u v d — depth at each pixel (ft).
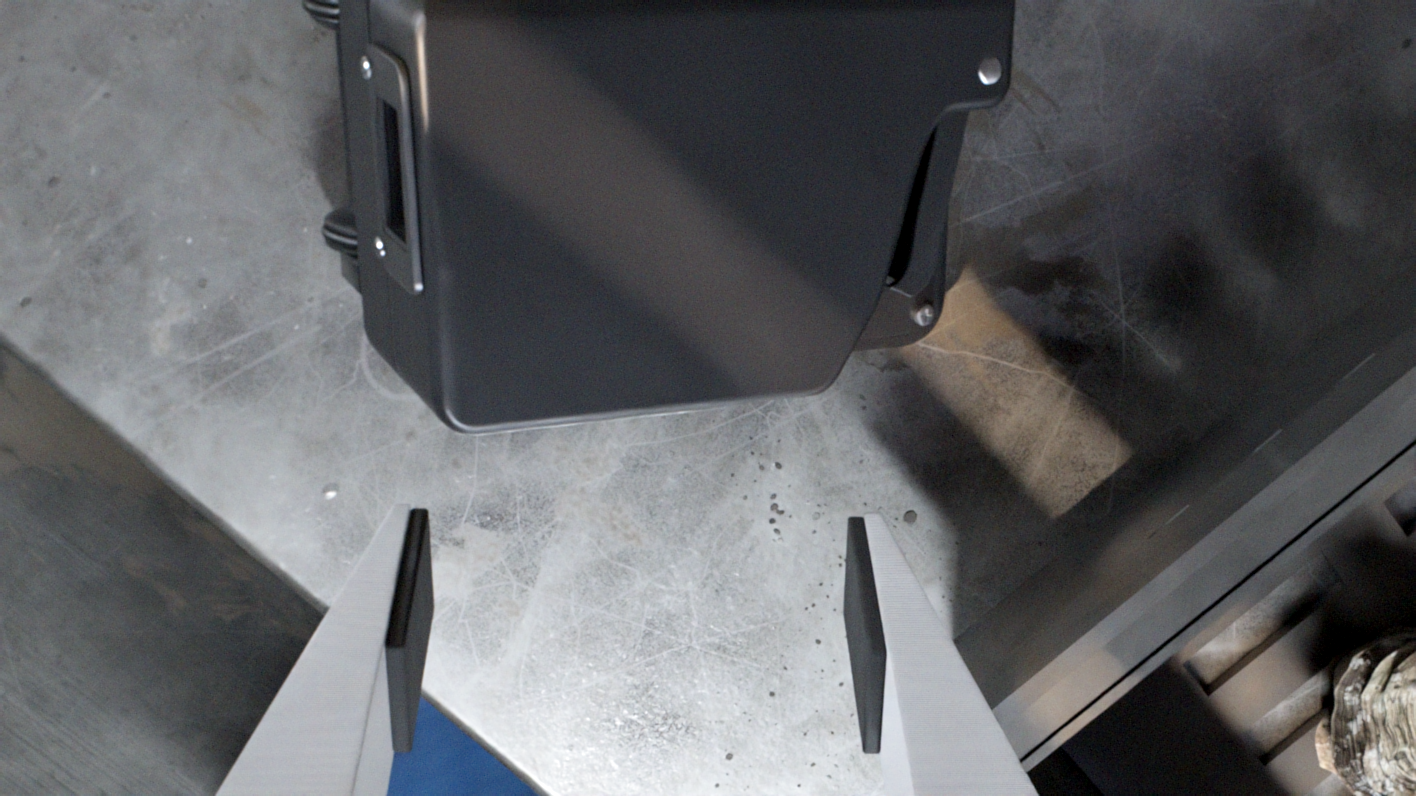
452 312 1.255
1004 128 1.523
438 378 1.270
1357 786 1.722
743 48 1.265
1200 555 1.452
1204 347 1.632
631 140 1.259
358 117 1.310
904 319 1.486
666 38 1.243
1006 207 1.548
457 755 3.694
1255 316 1.631
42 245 1.409
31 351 1.436
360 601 0.791
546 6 1.208
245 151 1.413
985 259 1.560
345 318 1.474
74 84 1.372
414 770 3.698
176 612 4.421
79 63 1.368
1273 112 1.564
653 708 1.655
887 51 1.306
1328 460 1.440
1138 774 1.767
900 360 1.580
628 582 1.605
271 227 1.437
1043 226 1.560
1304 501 1.448
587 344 1.300
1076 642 1.465
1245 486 1.464
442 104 1.203
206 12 1.372
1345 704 1.696
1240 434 1.623
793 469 1.597
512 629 1.600
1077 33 1.506
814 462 1.598
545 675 1.622
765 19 1.264
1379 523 1.717
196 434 1.484
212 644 4.468
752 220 1.313
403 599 0.798
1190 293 1.610
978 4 1.320
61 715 4.459
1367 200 1.611
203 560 4.387
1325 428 1.451
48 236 1.408
